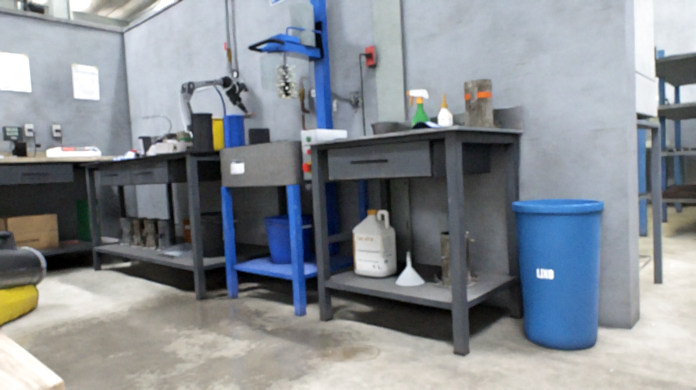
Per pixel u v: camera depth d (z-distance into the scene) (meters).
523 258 1.679
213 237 2.751
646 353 1.549
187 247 3.133
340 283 1.981
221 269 3.328
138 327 2.108
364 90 2.540
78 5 10.660
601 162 1.788
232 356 1.714
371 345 1.748
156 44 4.049
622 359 1.513
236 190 3.416
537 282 1.630
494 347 1.667
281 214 2.952
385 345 1.741
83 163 3.577
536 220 1.604
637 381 1.361
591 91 1.792
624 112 1.724
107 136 4.354
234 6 3.262
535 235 1.614
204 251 2.770
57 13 5.740
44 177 3.384
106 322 2.209
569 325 1.591
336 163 1.934
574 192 1.861
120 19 11.101
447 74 2.197
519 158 1.999
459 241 1.579
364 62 2.525
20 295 2.351
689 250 3.119
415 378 1.457
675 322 1.816
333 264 2.389
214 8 3.426
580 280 1.574
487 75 2.066
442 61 2.210
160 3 10.187
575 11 1.808
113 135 4.393
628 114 1.739
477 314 2.039
